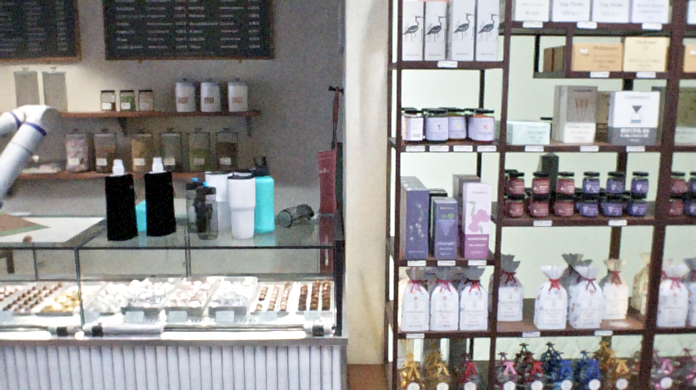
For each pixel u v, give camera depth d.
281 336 2.058
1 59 3.428
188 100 3.383
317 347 2.069
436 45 2.092
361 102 2.401
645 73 2.026
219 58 3.456
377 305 2.556
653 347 2.210
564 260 2.371
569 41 2.004
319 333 2.083
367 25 2.347
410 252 2.137
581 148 2.068
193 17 3.420
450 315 2.185
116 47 3.440
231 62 3.481
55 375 2.067
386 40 2.359
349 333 2.576
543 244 2.489
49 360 2.057
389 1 2.282
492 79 2.363
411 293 2.173
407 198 2.102
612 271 2.272
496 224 2.118
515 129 2.095
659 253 2.144
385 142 2.432
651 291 2.170
